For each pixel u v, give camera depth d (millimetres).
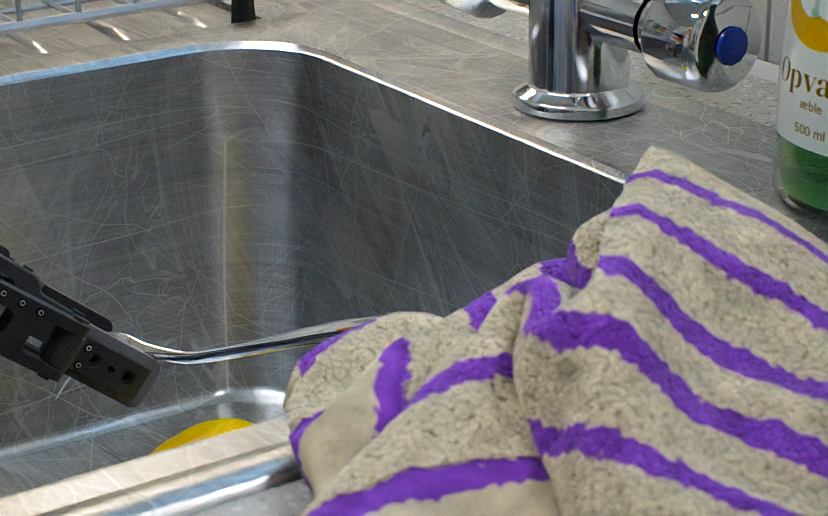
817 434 438
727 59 708
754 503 414
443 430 443
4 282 675
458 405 450
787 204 674
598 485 413
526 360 444
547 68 779
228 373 962
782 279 479
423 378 478
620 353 431
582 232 508
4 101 861
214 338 953
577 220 737
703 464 421
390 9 967
